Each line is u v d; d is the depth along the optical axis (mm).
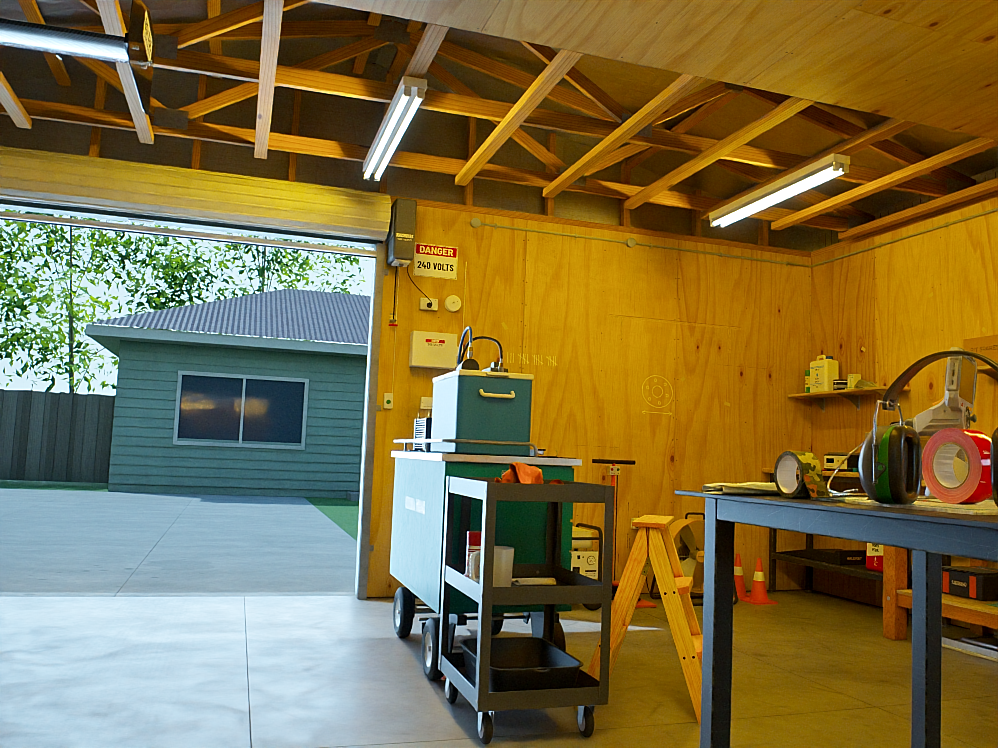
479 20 3152
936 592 1603
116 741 2556
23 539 7358
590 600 2793
